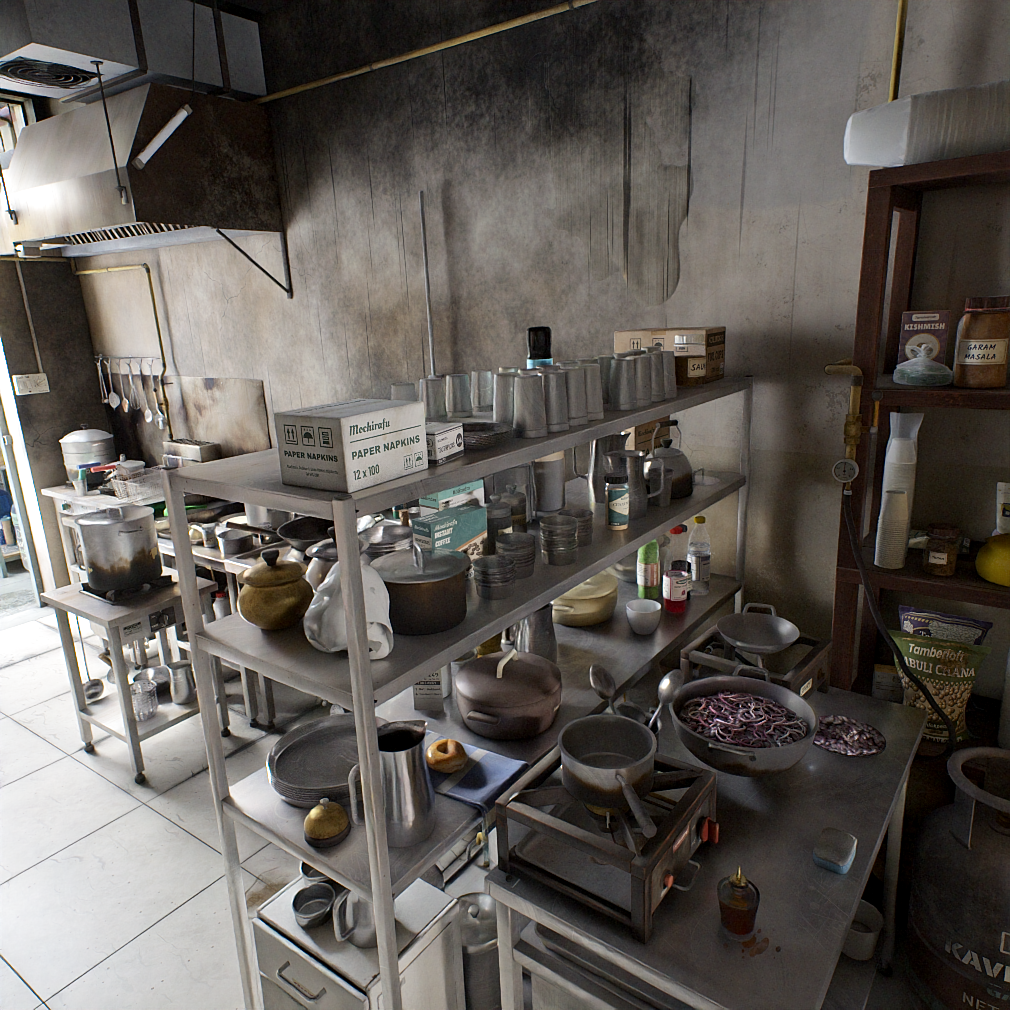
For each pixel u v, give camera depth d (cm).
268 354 383.2
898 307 208.1
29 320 454.6
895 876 199.6
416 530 157.5
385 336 332.0
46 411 469.2
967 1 189.6
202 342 414.5
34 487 469.1
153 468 477.1
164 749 329.4
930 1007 180.4
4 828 285.0
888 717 186.9
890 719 186.0
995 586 182.1
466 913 179.0
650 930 126.2
